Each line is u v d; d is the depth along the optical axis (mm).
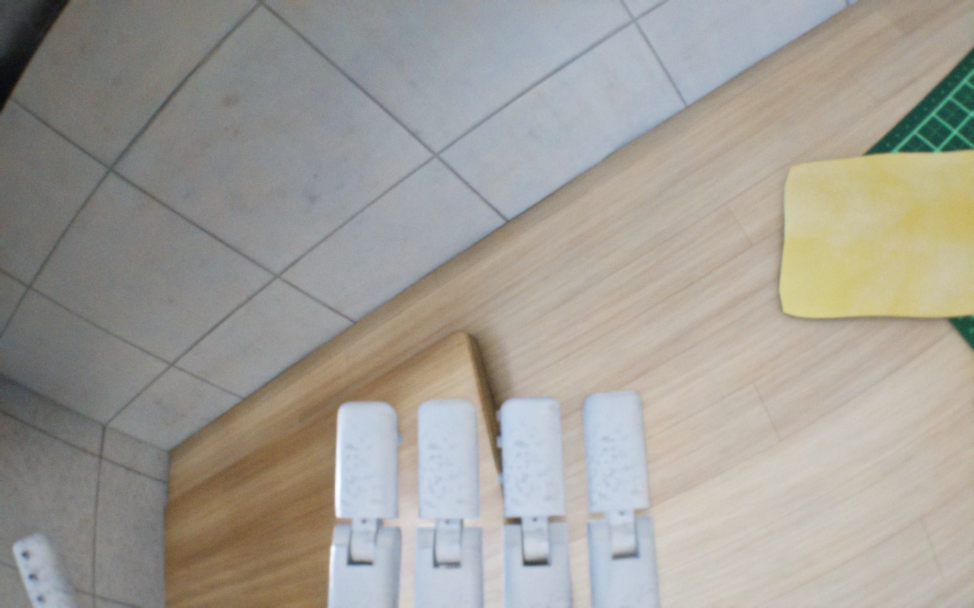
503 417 147
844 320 352
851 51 432
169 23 378
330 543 498
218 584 560
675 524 360
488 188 561
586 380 453
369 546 136
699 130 497
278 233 550
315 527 517
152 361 645
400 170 527
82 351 609
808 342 362
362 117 480
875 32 423
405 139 504
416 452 491
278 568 520
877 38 419
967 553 233
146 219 502
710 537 342
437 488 139
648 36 469
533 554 133
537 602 123
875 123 393
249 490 598
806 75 452
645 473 139
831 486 310
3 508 515
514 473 140
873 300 340
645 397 417
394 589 131
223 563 570
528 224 565
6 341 568
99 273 533
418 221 574
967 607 214
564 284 508
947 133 347
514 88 487
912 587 246
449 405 147
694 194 471
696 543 345
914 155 358
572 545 394
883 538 274
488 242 585
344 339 647
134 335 608
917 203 344
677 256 455
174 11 372
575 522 402
